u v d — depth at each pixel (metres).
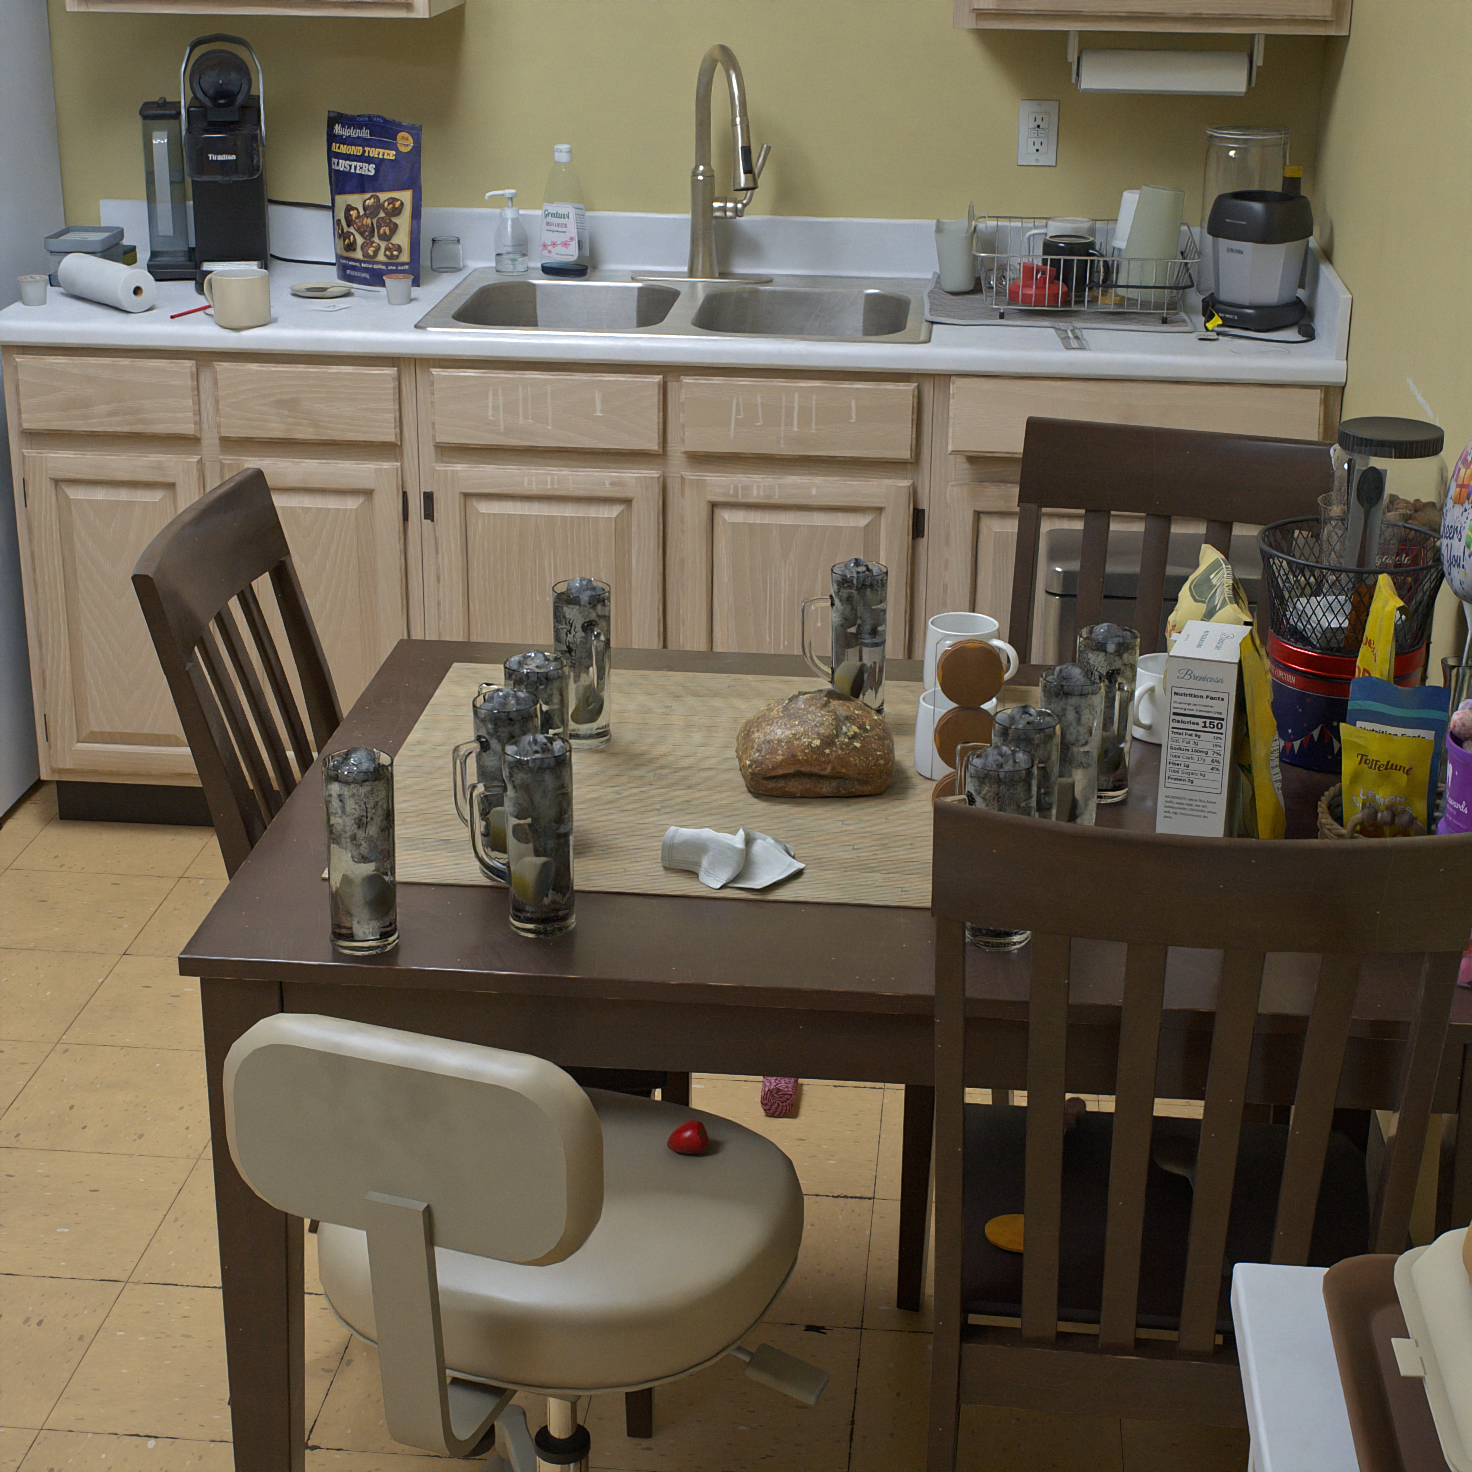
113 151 4.702
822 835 2.589
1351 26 4.119
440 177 4.660
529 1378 2.158
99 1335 3.088
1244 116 4.485
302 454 4.231
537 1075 1.941
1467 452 2.604
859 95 4.537
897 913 2.421
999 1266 2.407
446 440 4.179
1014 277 4.345
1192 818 2.444
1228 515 3.205
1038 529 3.264
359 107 4.630
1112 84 4.290
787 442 4.125
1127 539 3.978
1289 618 2.745
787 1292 3.189
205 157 4.302
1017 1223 2.462
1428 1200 3.026
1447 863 1.986
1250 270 4.168
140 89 4.657
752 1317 2.237
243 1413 2.507
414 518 4.252
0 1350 3.057
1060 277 4.193
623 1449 2.888
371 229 4.471
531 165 4.637
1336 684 2.735
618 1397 2.980
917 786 2.716
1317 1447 1.375
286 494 4.247
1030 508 3.253
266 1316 2.465
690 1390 2.994
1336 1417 1.401
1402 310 3.495
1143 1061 2.135
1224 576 2.602
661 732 2.861
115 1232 3.304
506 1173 1.964
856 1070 2.316
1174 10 4.124
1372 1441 1.351
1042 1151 2.216
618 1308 2.147
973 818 2.021
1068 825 2.010
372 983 2.311
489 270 4.639
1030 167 4.552
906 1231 3.111
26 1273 3.213
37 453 4.257
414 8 4.260
